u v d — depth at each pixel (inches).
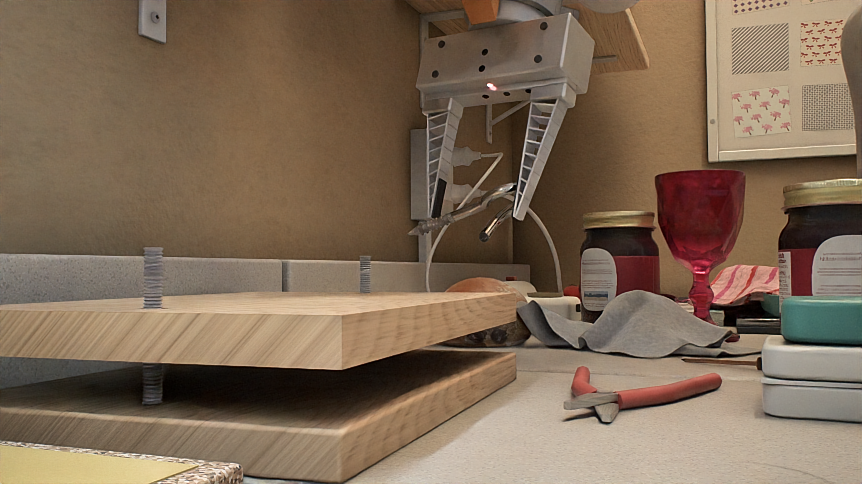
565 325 28.06
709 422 14.18
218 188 23.84
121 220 20.02
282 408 11.81
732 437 12.91
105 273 17.50
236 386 14.10
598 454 11.77
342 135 31.57
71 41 18.60
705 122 51.52
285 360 10.43
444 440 12.79
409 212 38.02
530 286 42.56
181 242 22.19
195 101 22.89
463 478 10.45
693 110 51.81
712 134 50.79
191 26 22.78
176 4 22.17
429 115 24.96
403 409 12.24
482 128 49.56
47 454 9.82
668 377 20.67
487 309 17.16
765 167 50.13
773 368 14.69
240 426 10.64
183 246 22.27
